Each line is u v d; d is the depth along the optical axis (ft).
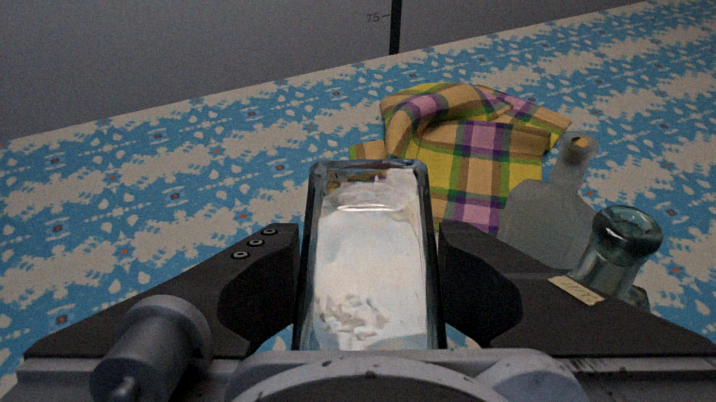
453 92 2.186
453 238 0.503
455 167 2.044
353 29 3.207
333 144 2.170
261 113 2.331
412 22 3.348
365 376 0.206
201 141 2.179
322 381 0.207
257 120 2.291
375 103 2.395
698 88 2.519
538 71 2.618
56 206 1.892
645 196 1.953
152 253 1.734
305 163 2.079
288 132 2.228
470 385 0.214
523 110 2.336
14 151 2.125
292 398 0.200
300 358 0.240
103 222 1.836
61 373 0.300
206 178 2.010
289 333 1.517
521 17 3.690
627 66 2.666
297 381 0.210
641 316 0.348
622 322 0.341
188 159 2.093
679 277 1.674
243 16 2.874
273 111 2.342
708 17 3.117
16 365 1.433
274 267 0.479
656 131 2.255
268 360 0.239
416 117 2.056
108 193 1.945
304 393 0.200
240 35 2.938
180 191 1.955
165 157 2.101
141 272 1.675
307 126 2.261
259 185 1.982
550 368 0.224
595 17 3.090
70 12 2.508
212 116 2.312
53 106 2.766
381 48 3.381
